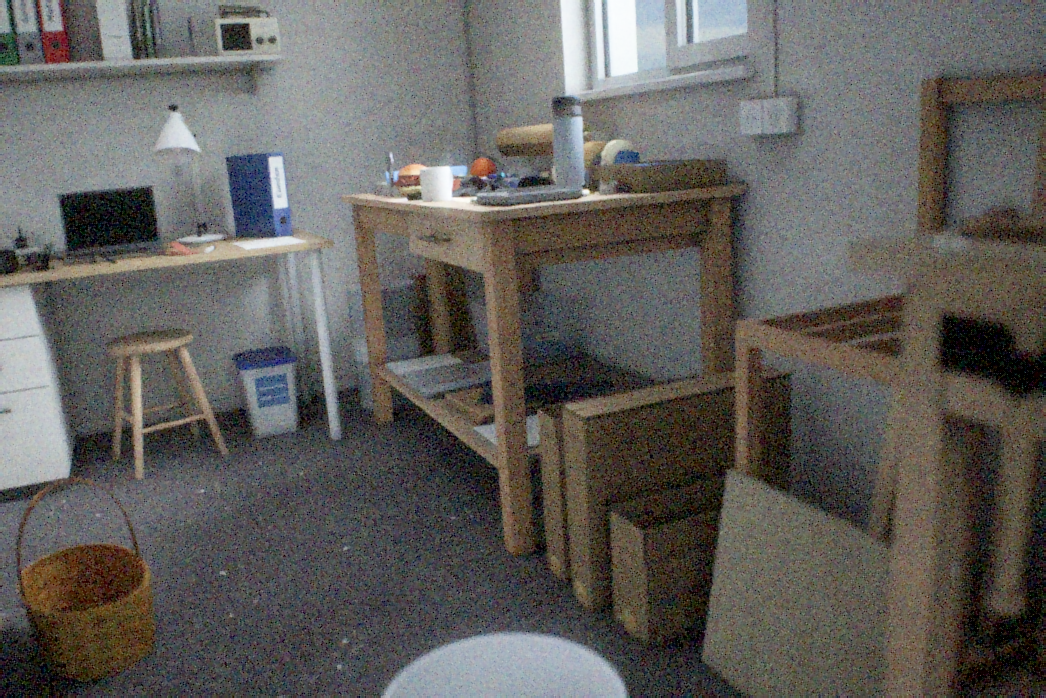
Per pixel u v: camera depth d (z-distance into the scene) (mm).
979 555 1745
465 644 1165
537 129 2980
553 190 2071
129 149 3308
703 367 2381
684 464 1922
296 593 2073
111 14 2955
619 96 2720
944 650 939
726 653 1620
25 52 2853
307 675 1735
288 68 3496
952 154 1659
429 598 2011
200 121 3396
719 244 2265
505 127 3576
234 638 1888
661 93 2525
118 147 3290
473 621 1900
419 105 3750
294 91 3523
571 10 3001
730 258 2288
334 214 3688
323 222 3675
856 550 1330
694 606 1777
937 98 1627
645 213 2176
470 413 2538
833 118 1929
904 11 1704
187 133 2970
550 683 1172
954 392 843
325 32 3528
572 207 2032
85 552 2021
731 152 2278
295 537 2384
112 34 2968
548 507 2057
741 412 1588
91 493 2807
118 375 3043
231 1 3357
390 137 3724
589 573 1880
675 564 1733
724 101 2269
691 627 1784
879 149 1824
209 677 1746
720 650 1636
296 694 1674
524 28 3271
